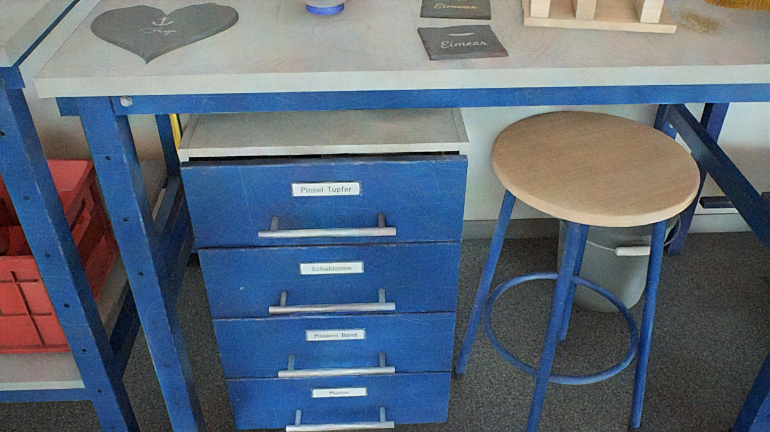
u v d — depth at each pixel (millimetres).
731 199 1376
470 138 1758
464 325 1670
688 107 1733
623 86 873
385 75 821
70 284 1021
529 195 1032
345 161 989
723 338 1635
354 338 1196
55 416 1453
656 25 908
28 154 891
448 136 1011
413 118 1056
